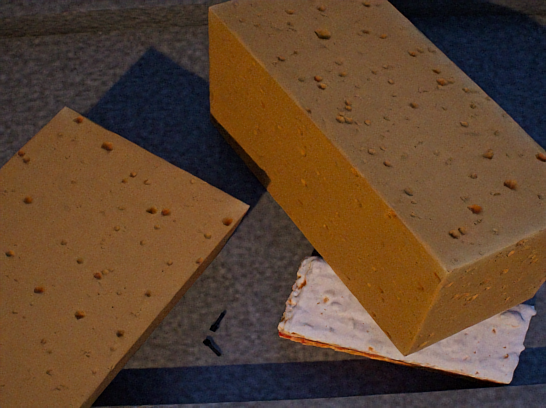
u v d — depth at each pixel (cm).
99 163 43.8
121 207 43.2
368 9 43.4
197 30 54.6
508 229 36.6
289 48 41.7
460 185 37.8
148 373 49.4
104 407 46.0
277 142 44.1
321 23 42.7
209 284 50.7
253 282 50.7
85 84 53.7
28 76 53.9
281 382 49.3
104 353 40.1
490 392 46.1
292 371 49.4
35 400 38.5
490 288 40.4
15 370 38.9
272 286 50.6
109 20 53.2
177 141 52.8
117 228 42.7
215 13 42.8
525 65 54.0
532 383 49.2
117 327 40.7
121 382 49.3
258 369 49.4
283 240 51.3
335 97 40.1
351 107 39.9
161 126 53.0
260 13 42.9
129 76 53.9
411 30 42.8
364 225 40.1
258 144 46.6
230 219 44.2
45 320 40.1
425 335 42.1
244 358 49.6
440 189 37.6
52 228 42.0
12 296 40.2
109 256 42.0
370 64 41.4
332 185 41.0
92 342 40.2
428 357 45.7
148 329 42.5
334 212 42.4
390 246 38.8
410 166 38.2
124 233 42.6
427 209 37.0
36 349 39.5
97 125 44.7
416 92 40.5
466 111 40.1
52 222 42.1
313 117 39.5
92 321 40.6
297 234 51.4
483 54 54.2
